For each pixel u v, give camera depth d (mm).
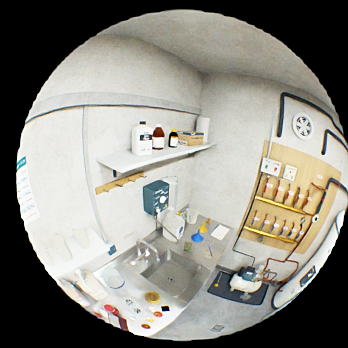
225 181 1404
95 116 530
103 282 668
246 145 1192
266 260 1320
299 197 981
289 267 1120
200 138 1099
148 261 979
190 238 1291
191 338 507
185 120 1185
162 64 735
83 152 530
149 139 666
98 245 543
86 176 573
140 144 643
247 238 1398
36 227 302
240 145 1223
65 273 295
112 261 816
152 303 594
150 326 391
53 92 268
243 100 1074
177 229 1175
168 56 738
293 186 1004
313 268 532
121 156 637
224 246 1200
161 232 1332
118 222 842
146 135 646
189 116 1219
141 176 874
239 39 398
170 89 899
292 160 962
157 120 904
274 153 1049
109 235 789
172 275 1024
